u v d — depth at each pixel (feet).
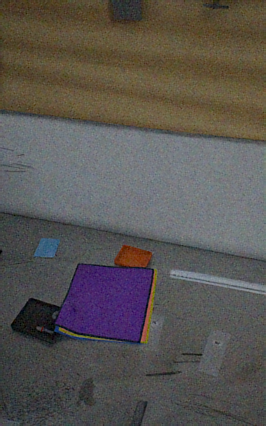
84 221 4.166
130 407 3.008
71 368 3.227
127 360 3.236
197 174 3.423
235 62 2.732
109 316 3.483
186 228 3.824
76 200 4.017
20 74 3.263
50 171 3.883
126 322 3.434
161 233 3.957
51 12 2.893
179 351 3.257
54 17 2.907
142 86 3.020
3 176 4.105
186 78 2.889
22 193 4.176
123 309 3.518
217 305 3.505
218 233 3.748
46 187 4.027
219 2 2.552
